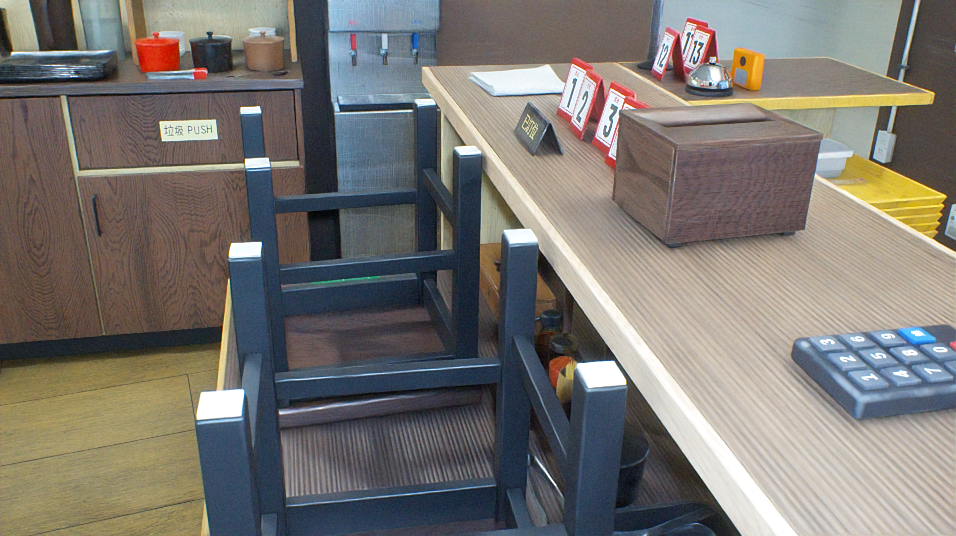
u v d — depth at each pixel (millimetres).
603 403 656
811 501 530
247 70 2679
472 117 1350
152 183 2624
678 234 878
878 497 535
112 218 2641
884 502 531
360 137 2841
